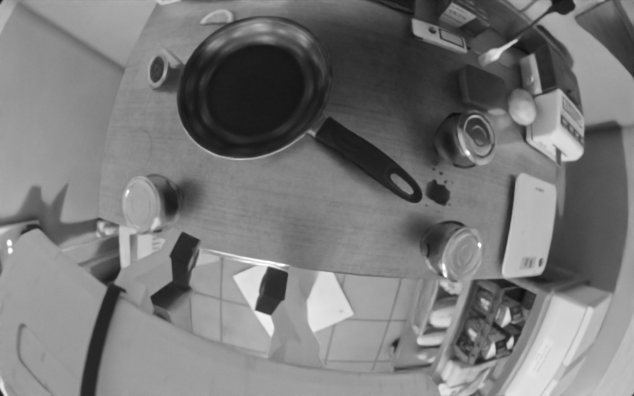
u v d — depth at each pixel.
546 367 0.276
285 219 0.328
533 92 0.303
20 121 0.241
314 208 0.329
